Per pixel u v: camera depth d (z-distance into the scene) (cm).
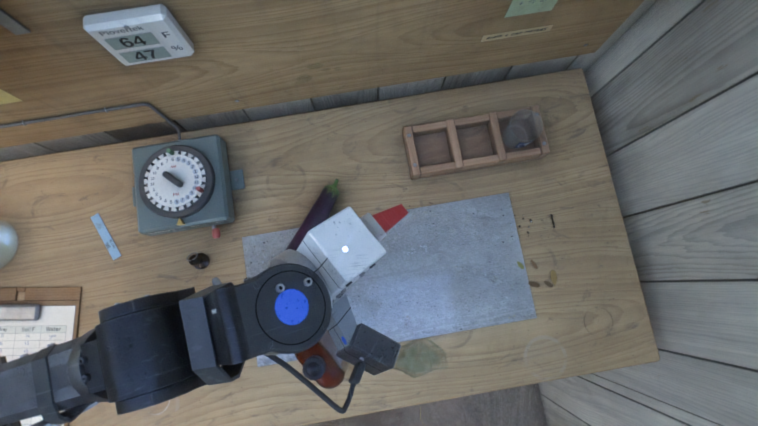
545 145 82.3
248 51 64.1
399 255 82.9
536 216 84.2
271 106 87.3
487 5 62.9
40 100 67.6
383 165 85.9
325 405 78.6
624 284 82.0
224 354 26.9
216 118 88.4
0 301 81.3
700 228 71.8
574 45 79.8
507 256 82.8
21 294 81.9
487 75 90.2
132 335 27.9
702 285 73.5
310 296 29.0
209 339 28.5
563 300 81.5
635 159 85.3
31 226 84.0
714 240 69.4
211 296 27.3
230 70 68.4
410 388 79.0
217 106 79.5
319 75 74.7
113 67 62.3
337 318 36.8
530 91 88.4
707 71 65.4
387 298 81.6
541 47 78.4
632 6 69.9
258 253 83.0
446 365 79.7
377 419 160.9
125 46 54.6
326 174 85.6
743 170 62.1
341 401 78.7
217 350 28.4
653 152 79.9
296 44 64.4
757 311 63.7
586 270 82.4
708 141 67.3
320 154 86.3
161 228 79.5
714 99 65.0
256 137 86.9
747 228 63.1
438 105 87.9
